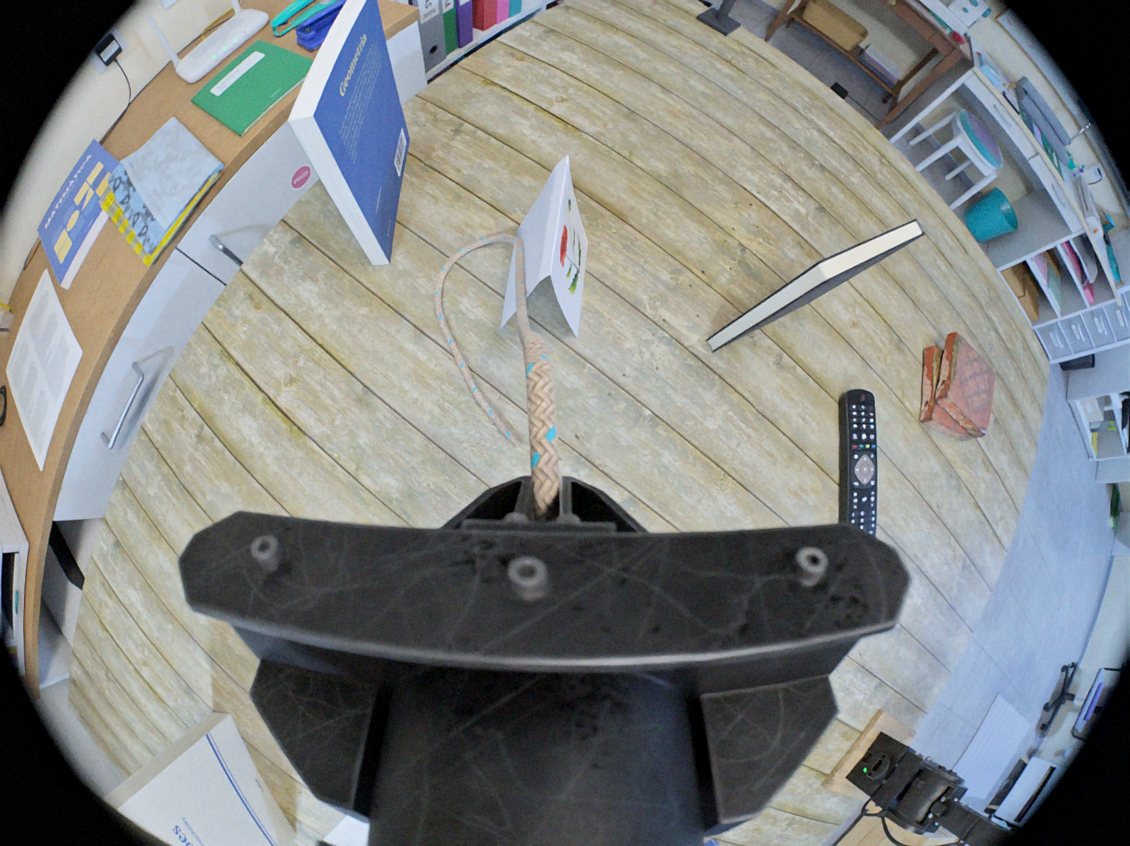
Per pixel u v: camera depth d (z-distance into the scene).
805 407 0.488
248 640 0.068
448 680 0.063
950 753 1.265
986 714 1.305
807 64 1.506
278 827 0.332
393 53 0.531
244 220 0.531
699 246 0.492
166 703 0.356
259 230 0.578
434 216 0.461
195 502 0.399
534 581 0.055
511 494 0.127
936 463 0.508
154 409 0.400
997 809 1.161
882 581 0.055
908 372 0.515
